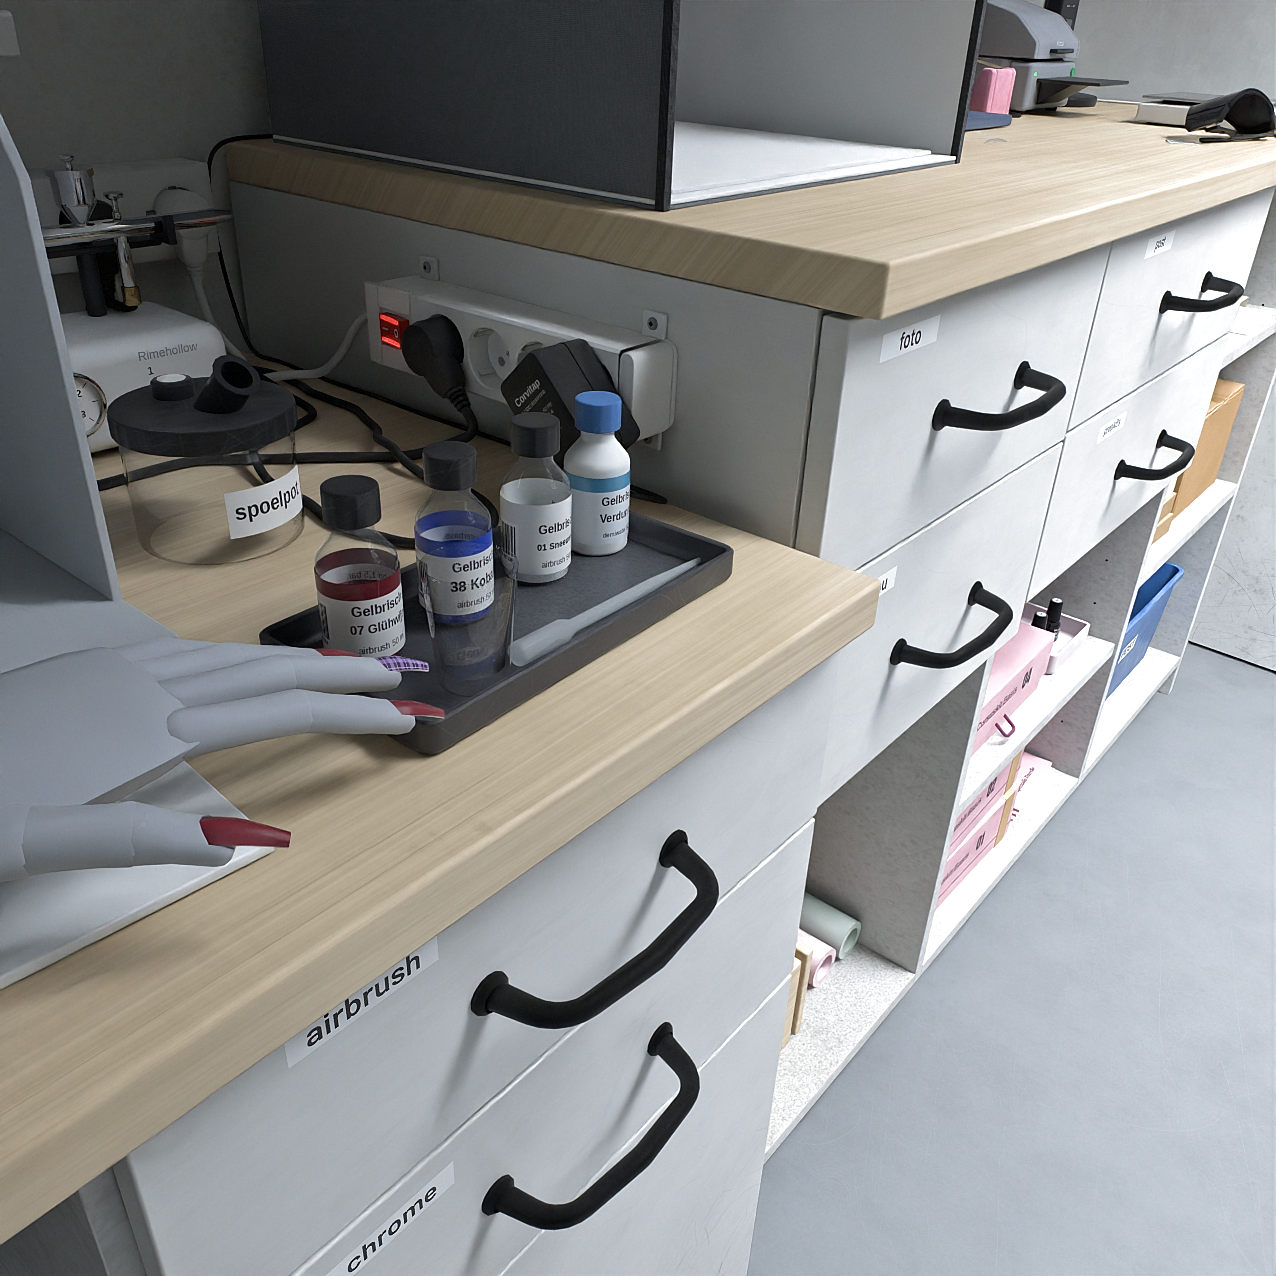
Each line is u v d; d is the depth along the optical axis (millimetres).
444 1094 483
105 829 326
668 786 542
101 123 827
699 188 711
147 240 736
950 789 1143
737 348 642
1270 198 1198
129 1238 393
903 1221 1094
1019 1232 1088
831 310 611
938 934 1326
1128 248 896
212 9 860
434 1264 529
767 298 618
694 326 656
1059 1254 1071
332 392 854
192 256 851
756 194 738
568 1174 609
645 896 564
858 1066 1252
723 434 672
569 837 454
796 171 791
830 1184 1125
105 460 718
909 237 629
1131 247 901
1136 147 1116
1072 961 1403
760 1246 1066
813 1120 1189
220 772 440
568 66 677
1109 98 1890
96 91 817
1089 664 1446
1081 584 1498
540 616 552
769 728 608
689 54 1060
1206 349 1215
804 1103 1116
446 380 722
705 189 717
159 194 838
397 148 799
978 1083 1238
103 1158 320
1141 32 1824
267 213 885
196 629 536
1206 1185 1140
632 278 673
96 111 822
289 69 843
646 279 666
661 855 559
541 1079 547
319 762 448
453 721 453
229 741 375
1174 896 1514
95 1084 315
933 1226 1090
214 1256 402
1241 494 1971
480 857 411
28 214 450
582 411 579
